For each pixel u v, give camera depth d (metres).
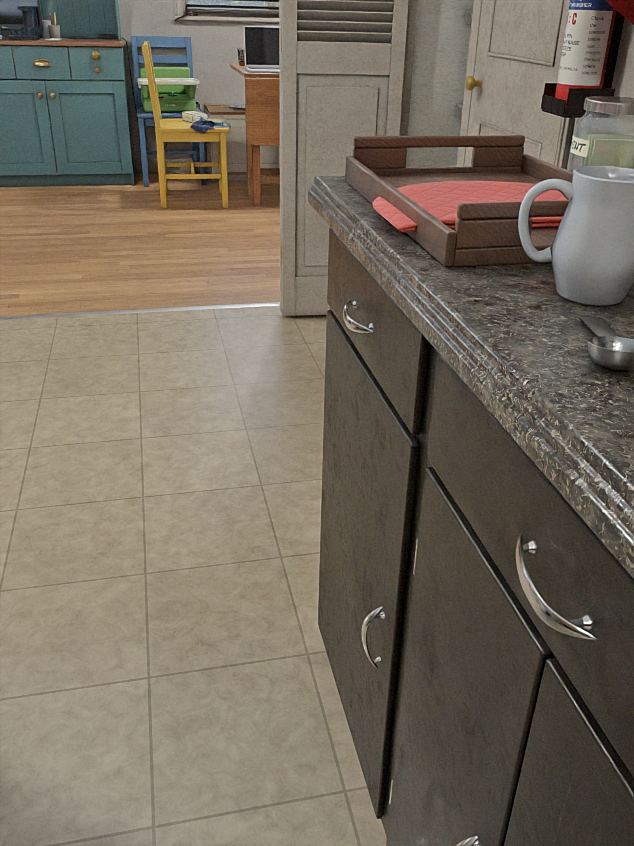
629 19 1.302
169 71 5.084
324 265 3.003
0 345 2.784
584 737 0.497
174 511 1.920
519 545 0.538
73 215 4.422
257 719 1.375
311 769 1.288
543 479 0.522
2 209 4.498
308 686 1.444
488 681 0.646
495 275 0.698
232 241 4.042
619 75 1.399
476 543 0.654
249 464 2.122
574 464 0.440
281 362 2.720
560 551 0.507
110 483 2.022
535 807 0.577
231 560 1.759
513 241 0.717
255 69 4.380
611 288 0.619
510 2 1.779
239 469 2.098
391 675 0.956
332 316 1.112
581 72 1.387
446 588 0.728
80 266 3.607
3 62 4.627
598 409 0.471
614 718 0.460
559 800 0.538
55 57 4.674
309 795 1.246
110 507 1.928
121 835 1.179
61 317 3.038
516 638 0.585
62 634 1.543
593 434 0.442
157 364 2.677
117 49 4.726
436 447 0.723
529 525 0.548
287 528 1.871
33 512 1.900
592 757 0.489
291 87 2.677
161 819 1.203
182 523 1.877
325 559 1.303
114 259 3.715
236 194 5.000
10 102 4.742
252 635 1.555
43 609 1.604
